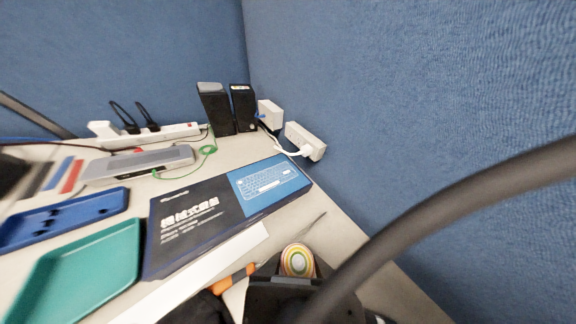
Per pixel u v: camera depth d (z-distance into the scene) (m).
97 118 0.481
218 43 0.505
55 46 0.393
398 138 0.227
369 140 0.265
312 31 0.292
